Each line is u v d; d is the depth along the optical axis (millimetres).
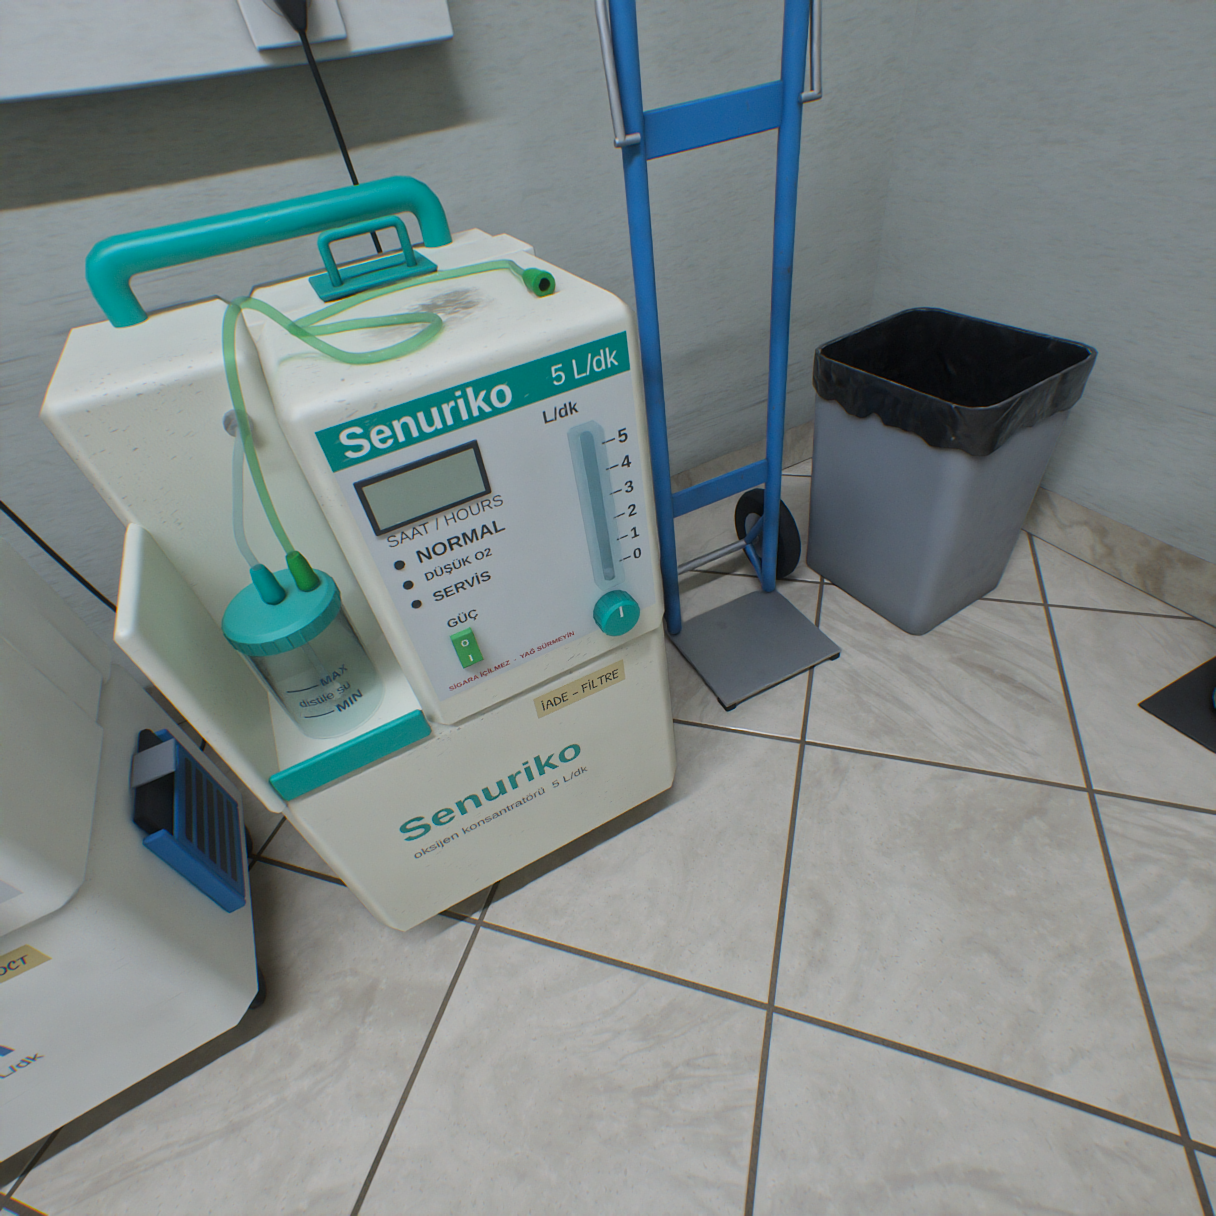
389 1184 574
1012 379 862
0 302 665
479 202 806
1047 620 946
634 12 527
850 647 955
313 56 632
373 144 727
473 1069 627
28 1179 618
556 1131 585
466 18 707
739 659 941
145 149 651
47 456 750
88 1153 624
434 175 769
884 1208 526
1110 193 810
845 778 802
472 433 389
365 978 701
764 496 926
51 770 474
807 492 1254
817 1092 581
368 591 429
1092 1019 598
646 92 825
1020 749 801
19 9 546
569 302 395
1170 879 675
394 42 653
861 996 630
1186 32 709
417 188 514
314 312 449
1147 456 885
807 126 946
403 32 652
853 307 1172
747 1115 576
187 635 438
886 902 690
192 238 468
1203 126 721
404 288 464
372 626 582
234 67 613
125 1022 536
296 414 346
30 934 446
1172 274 788
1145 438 879
